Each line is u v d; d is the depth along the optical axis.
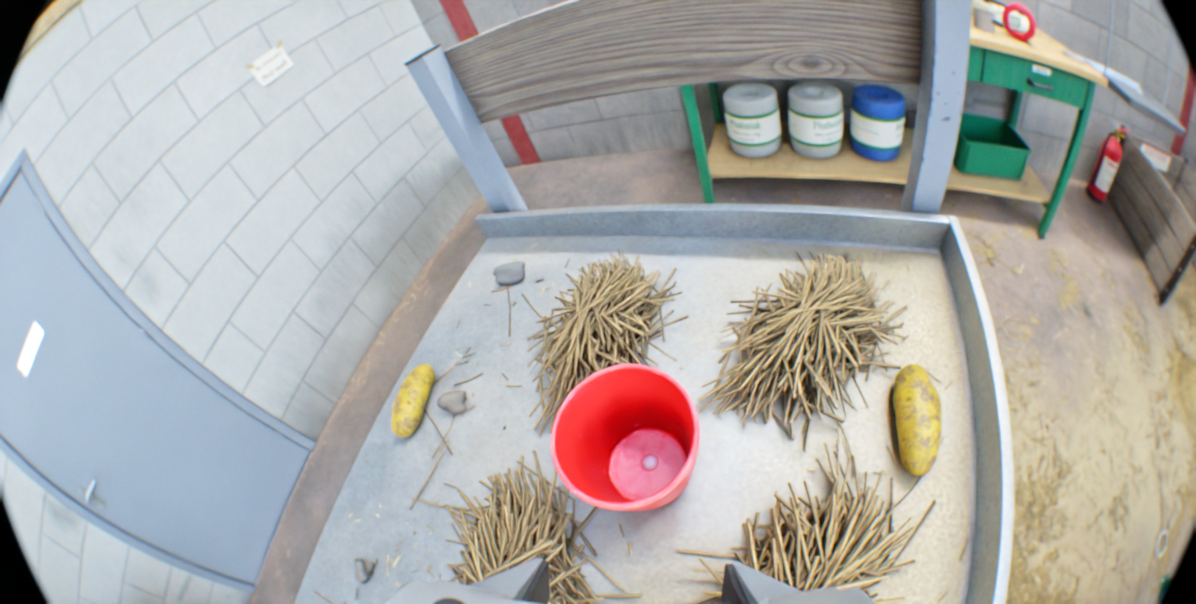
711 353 0.381
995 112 1.128
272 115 1.233
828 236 0.412
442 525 0.340
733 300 0.399
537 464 0.347
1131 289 0.568
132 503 0.587
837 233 0.404
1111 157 0.648
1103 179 0.759
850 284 0.320
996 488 0.168
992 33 0.635
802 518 0.231
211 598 0.799
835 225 0.396
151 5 0.442
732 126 1.539
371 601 0.292
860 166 1.355
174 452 0.861
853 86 1.471
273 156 1.290
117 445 0.590
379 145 1.836
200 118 0.902
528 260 0.573
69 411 0.378
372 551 0.334
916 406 0.241
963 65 0.209
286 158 1.355
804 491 0.266
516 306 0.516
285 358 1.448
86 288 0.508
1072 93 0.501
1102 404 0.504
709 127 1.997
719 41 0.339
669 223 0.492
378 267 1.941
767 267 0.425
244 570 1.039
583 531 0.304
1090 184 0.867
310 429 1.557
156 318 0.840
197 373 1.015
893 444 0.258
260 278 1.316
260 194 1.265
